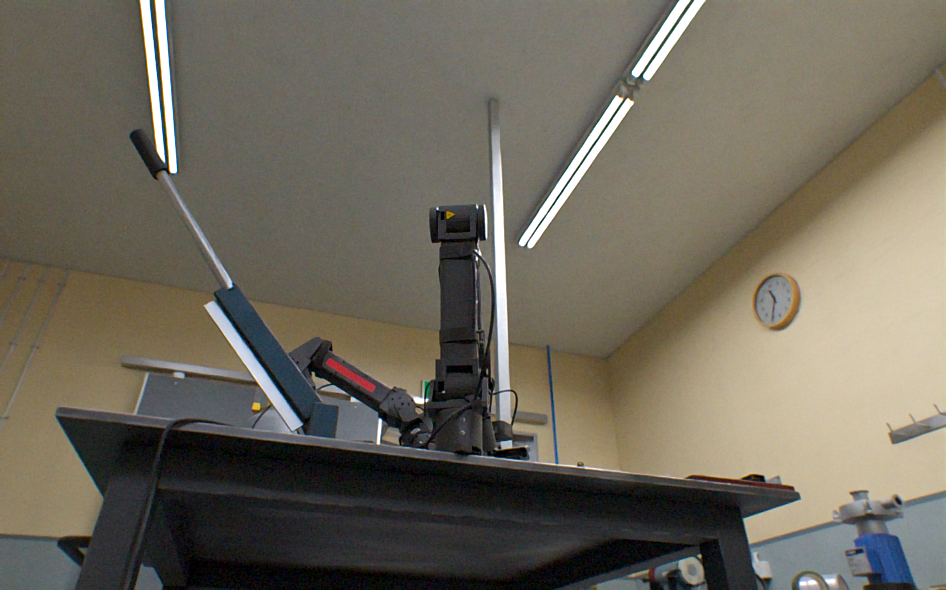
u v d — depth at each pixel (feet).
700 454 12.244
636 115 9.646
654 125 9.809
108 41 8.647
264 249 12.647
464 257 3.029
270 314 14.245
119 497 2.253
